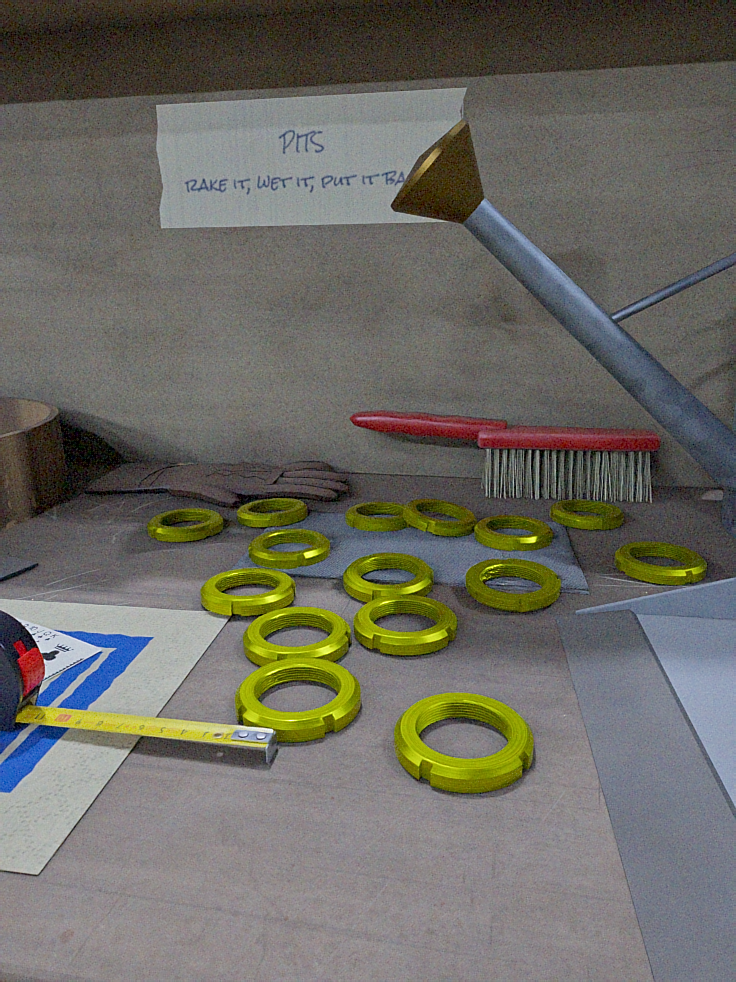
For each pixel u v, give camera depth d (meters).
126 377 0.759
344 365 0.711
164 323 0.734
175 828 0.263
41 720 0.319
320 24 0.631
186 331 0.732
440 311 0.680
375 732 0.318
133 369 0.755
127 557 0.522
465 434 0.657
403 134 0.643
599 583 0.471
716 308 0.635
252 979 0.206
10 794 0.279
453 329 0.682
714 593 0.409
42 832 0.260
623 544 0.540
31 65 0.687
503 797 0.278
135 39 0.663
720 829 0.252
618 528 0.574
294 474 0.689
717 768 0.286
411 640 0.380
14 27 0.662
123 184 0.702
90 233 0.722
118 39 0.666
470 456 0.713
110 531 0.577
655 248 0.631
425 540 0.544
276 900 0.232
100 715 0.320
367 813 0.270
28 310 0.758
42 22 0.650
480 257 0.660
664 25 0.584
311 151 0.661
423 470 0.726
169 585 0.474
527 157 0.630
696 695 0.336
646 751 0.298
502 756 0.286
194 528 0.552
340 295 0.693
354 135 0.650
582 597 0.451
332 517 0.601
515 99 0.619
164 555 0.526
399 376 0.704
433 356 0.693
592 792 0.280
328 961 0.211
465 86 0.623
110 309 0.741
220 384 0.741
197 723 0.312
